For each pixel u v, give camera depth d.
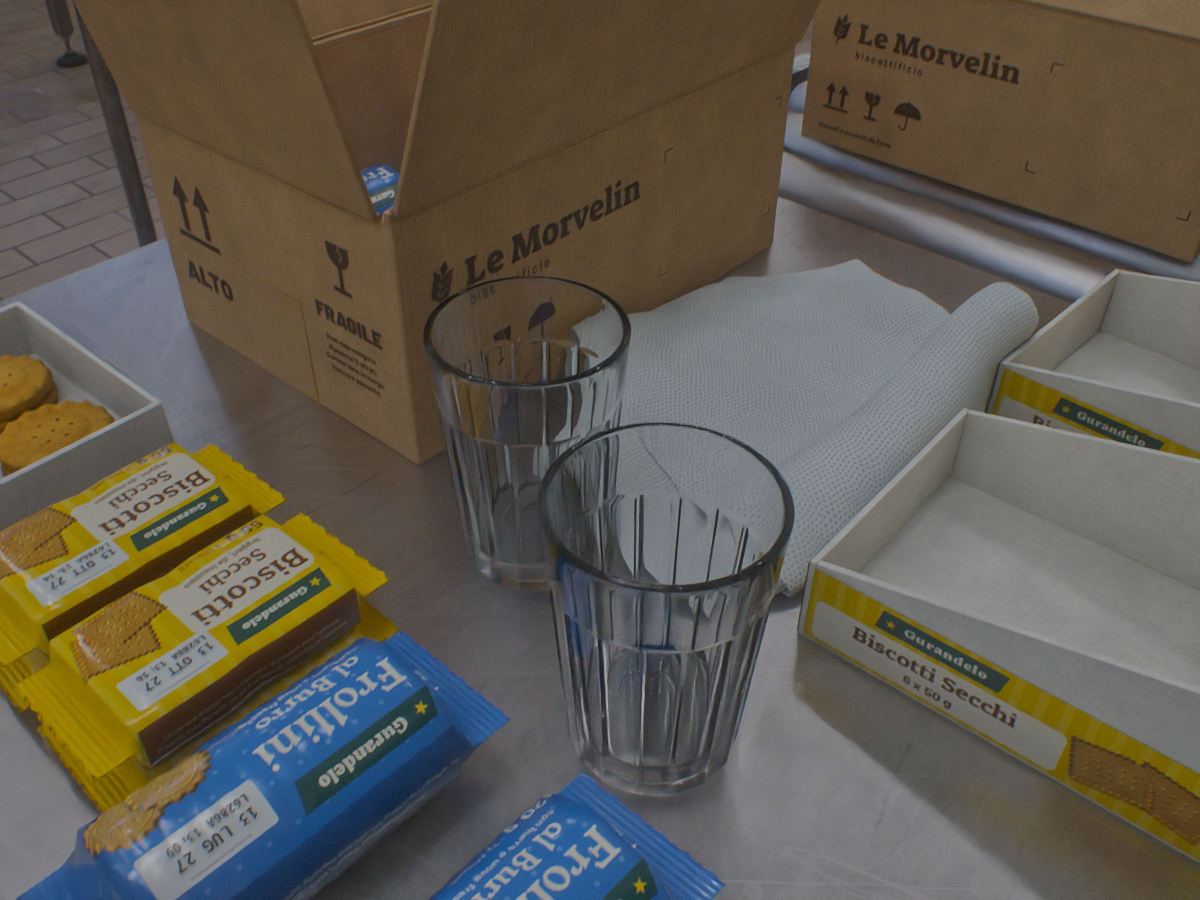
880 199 0.759
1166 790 0.344
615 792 0.372
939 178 0.776
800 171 0.795
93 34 0.499
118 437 0.483
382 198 0.616
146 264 0.668
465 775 0.377
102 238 2.546
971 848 0.355
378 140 0.662
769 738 0.390
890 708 0.400
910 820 0.363
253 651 0.361
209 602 0.375
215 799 0.304
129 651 0.356
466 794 0.371
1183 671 0.410
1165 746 0.336
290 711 0.329
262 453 0.520
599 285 0.562
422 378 0.488
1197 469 0.420
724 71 0.559
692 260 0.622
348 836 0.320
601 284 0.563
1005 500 0.487
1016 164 0.732
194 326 0.610
